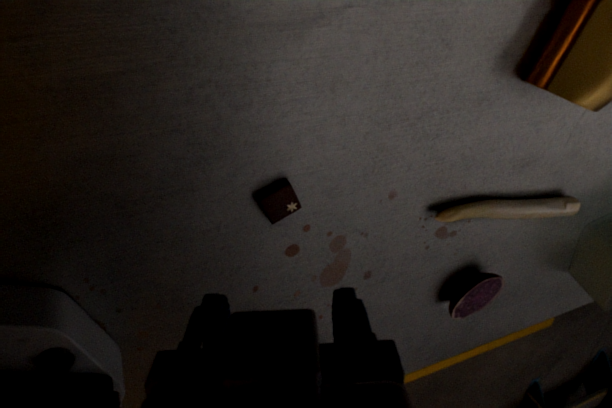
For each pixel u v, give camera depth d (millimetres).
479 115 447
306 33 334
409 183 460
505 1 386
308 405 141
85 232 352
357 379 167
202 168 361
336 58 355
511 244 594
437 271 562
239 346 149
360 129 400
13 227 328
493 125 462
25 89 283
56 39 275
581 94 422
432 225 510
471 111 440
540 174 537
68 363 343
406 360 651
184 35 303
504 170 507
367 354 177
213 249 409
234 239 412
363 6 340
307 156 394
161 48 302
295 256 453
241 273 438
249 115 352
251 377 138
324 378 167
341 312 215
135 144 330
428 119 424
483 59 411
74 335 350
